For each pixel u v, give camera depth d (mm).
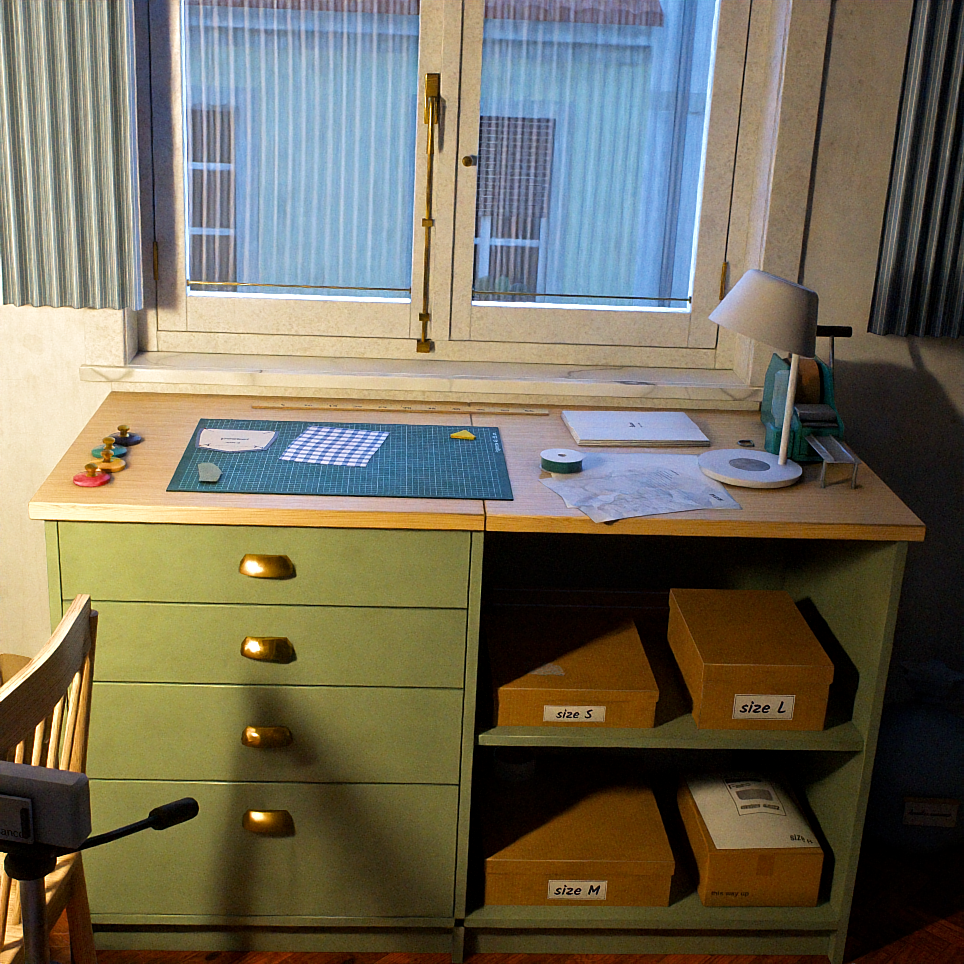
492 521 2315
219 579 2347
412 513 2305
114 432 2639
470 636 2404
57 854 1224
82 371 2882
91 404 2936
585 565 3024
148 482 2384
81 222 2743
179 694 2414
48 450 2964
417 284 3001
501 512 2323
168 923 2565
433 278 2990
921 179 2782
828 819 2711
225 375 2899
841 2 2742
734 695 2516
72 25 2624
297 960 2611
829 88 2795
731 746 2510
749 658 2517
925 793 2948
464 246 2979
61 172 2720
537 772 2896
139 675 2398
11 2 2614
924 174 2774
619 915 2620
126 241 2771
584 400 2969
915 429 3041
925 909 2847
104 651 2381
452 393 2951
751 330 2403
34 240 2735
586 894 2634
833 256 2907
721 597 2772
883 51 2777
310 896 2560
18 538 3026
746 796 2720
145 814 2488
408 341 3047
